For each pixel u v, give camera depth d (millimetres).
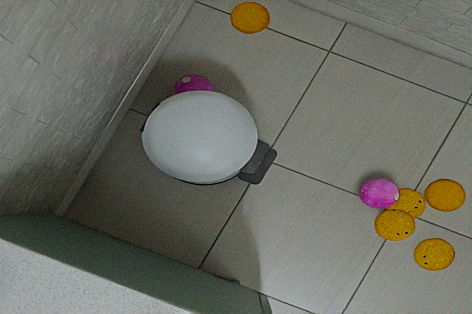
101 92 1684
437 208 2021
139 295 1167
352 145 2042
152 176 2036
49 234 1486
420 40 1967
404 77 2051
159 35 1903
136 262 1568
